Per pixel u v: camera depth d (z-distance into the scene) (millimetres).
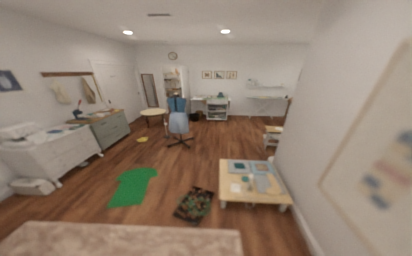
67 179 2035
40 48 2015
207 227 1422
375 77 801
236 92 4601
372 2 835
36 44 1969
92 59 2796
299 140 1520
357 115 895
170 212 1570
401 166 654
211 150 2789
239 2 1481
